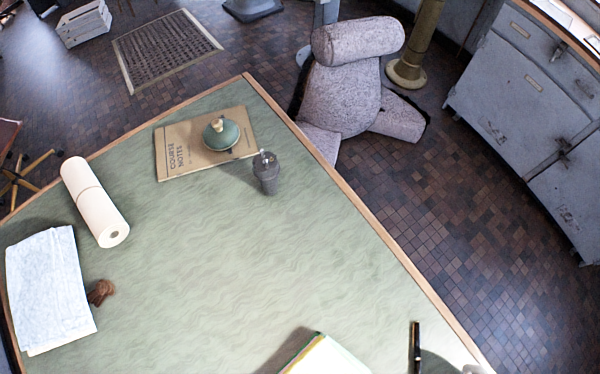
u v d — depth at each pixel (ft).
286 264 1.392
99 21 6.727
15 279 1.132
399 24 3.378
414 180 4.774
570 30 2.623
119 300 1.279
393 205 4.560
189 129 1.751
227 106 1.862
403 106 4.865
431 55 6.439
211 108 1.856
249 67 6.070
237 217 1.504
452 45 6.335
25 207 1.507
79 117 5.526
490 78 4.101
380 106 4.744
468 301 3.803
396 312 1.276
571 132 3.176
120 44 6.787
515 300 3.749
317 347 1.134
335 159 4.428
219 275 1.362
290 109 4.818
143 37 6.810
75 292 1.210
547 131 3.585
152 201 1.542
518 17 3.023
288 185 1.592
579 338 3.267
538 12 2.696
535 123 3.732
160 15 7.410
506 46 3.493
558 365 3.113
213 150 1.676
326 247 1.432
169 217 1.499
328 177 1.615
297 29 6.787
